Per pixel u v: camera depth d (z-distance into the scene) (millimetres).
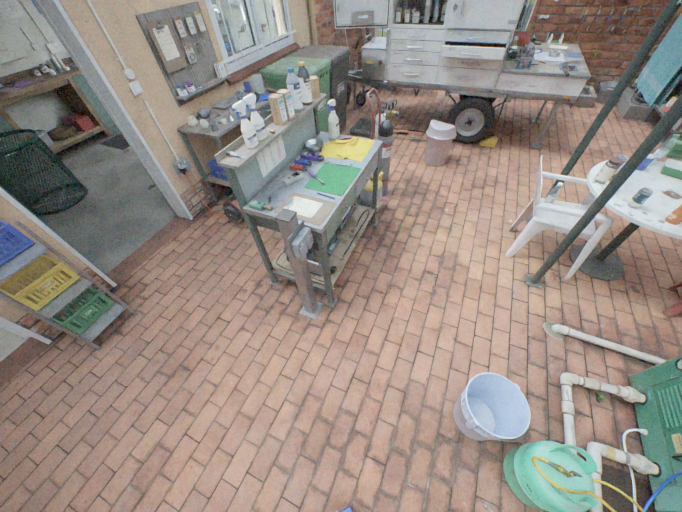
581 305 2088
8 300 1514
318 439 1613
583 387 1718
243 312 2203
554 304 2106
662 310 2026
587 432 1565
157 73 2268
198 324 2154
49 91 4163
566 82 2879
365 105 4816
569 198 2908
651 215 1654
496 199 2959
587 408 1643
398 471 1496
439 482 1457
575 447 1167
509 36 2807
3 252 1528
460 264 2407
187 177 2801
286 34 3490
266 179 1864
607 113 1885
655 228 1596
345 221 2501
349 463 1531
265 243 2705
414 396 1737
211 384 1850
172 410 1756
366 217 2557
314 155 2003
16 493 1515
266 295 2299
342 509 1384
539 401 1681
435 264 2422
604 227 1862
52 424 1736
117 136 4512
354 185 1835
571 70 2878
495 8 2687
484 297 2178
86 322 2025
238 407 1748
